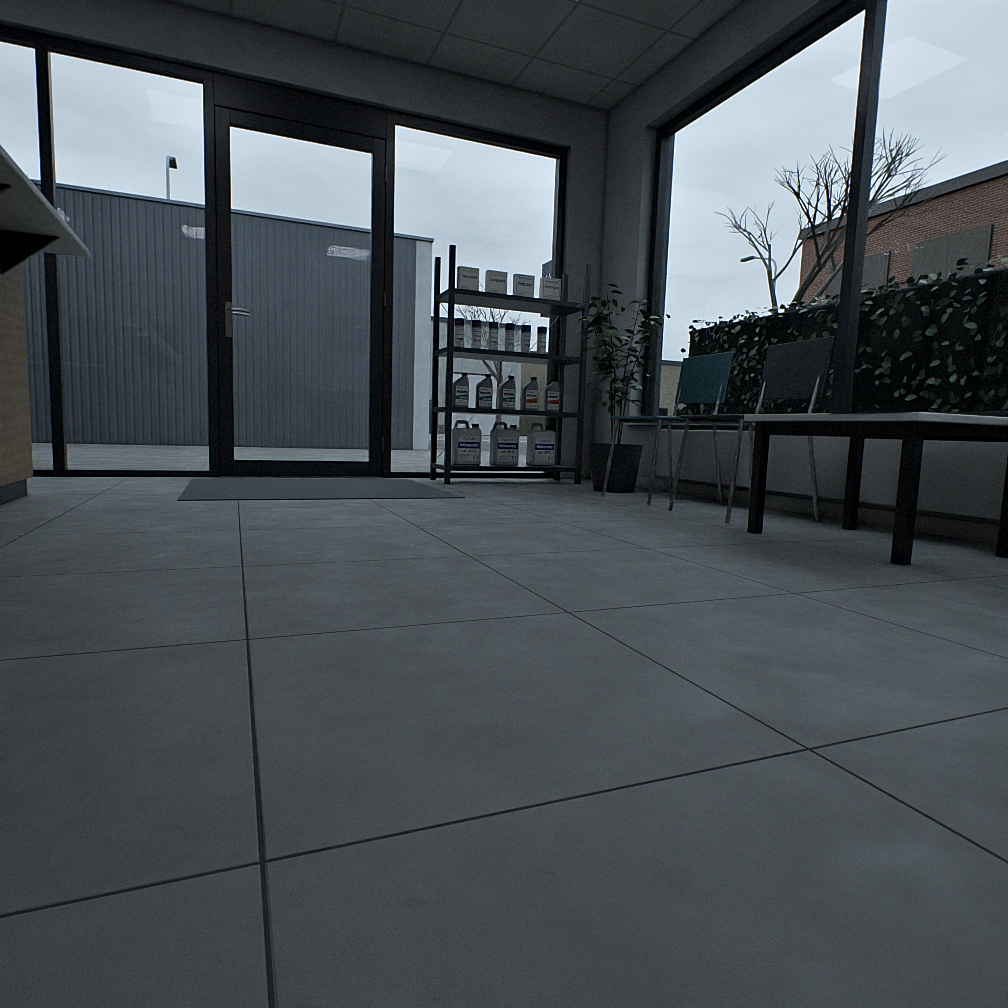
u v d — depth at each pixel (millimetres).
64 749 710
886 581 1715
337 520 2482
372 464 4589
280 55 4025
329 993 416
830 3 3155
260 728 774
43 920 469
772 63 3566
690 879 535
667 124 4393
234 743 736
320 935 463
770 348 3224
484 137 4618
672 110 4242
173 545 1881
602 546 2104
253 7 3810
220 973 429
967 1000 427
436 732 779
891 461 2717
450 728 790
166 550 1806
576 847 571
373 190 4380
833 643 1173
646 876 537
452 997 416
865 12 3020
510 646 1098
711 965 448
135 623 1154
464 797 643
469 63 4318
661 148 4468
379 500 3200
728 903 509
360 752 725
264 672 948
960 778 712
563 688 925
